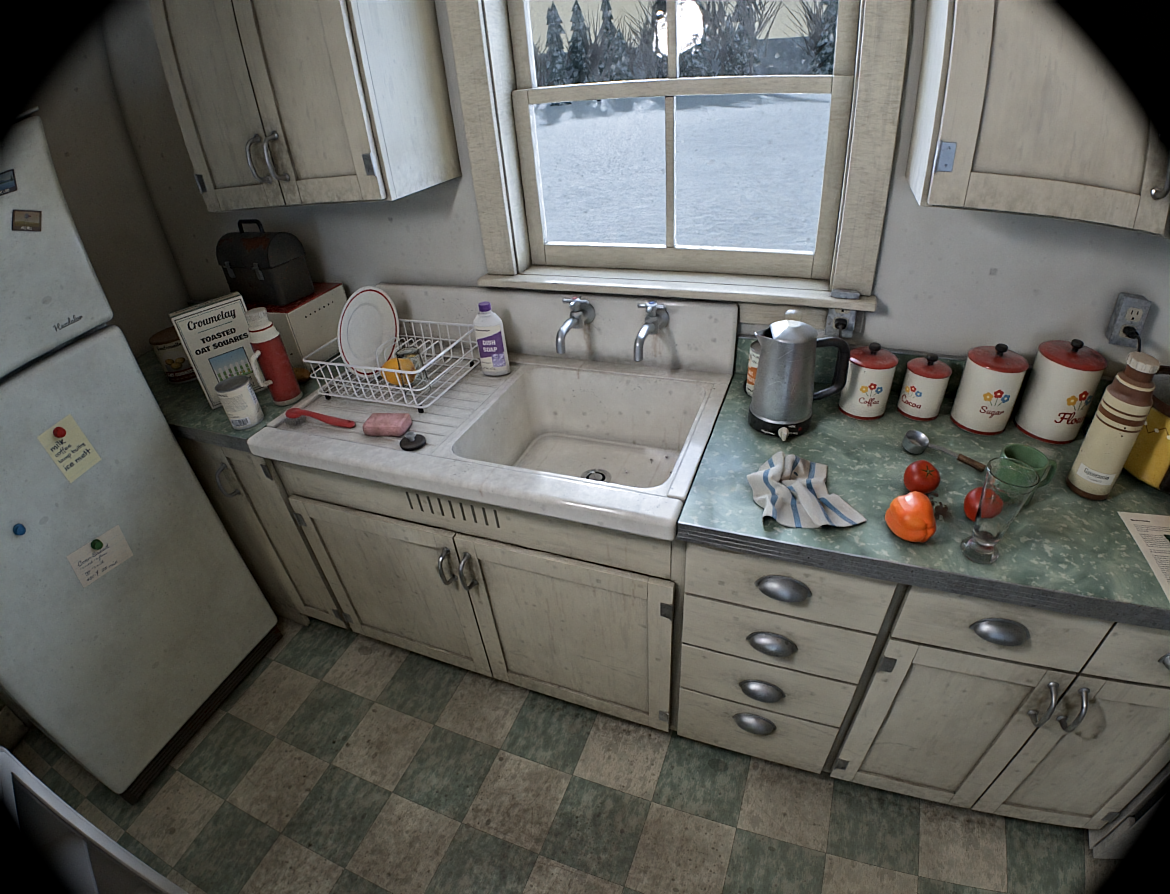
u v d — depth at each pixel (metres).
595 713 1.725
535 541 1.300
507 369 1.591
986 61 0.723
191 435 1.509
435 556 1.464
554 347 1.630
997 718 1.083
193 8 1.102
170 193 1.868
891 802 1.424
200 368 1.504
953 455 1.110
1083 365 1.037
